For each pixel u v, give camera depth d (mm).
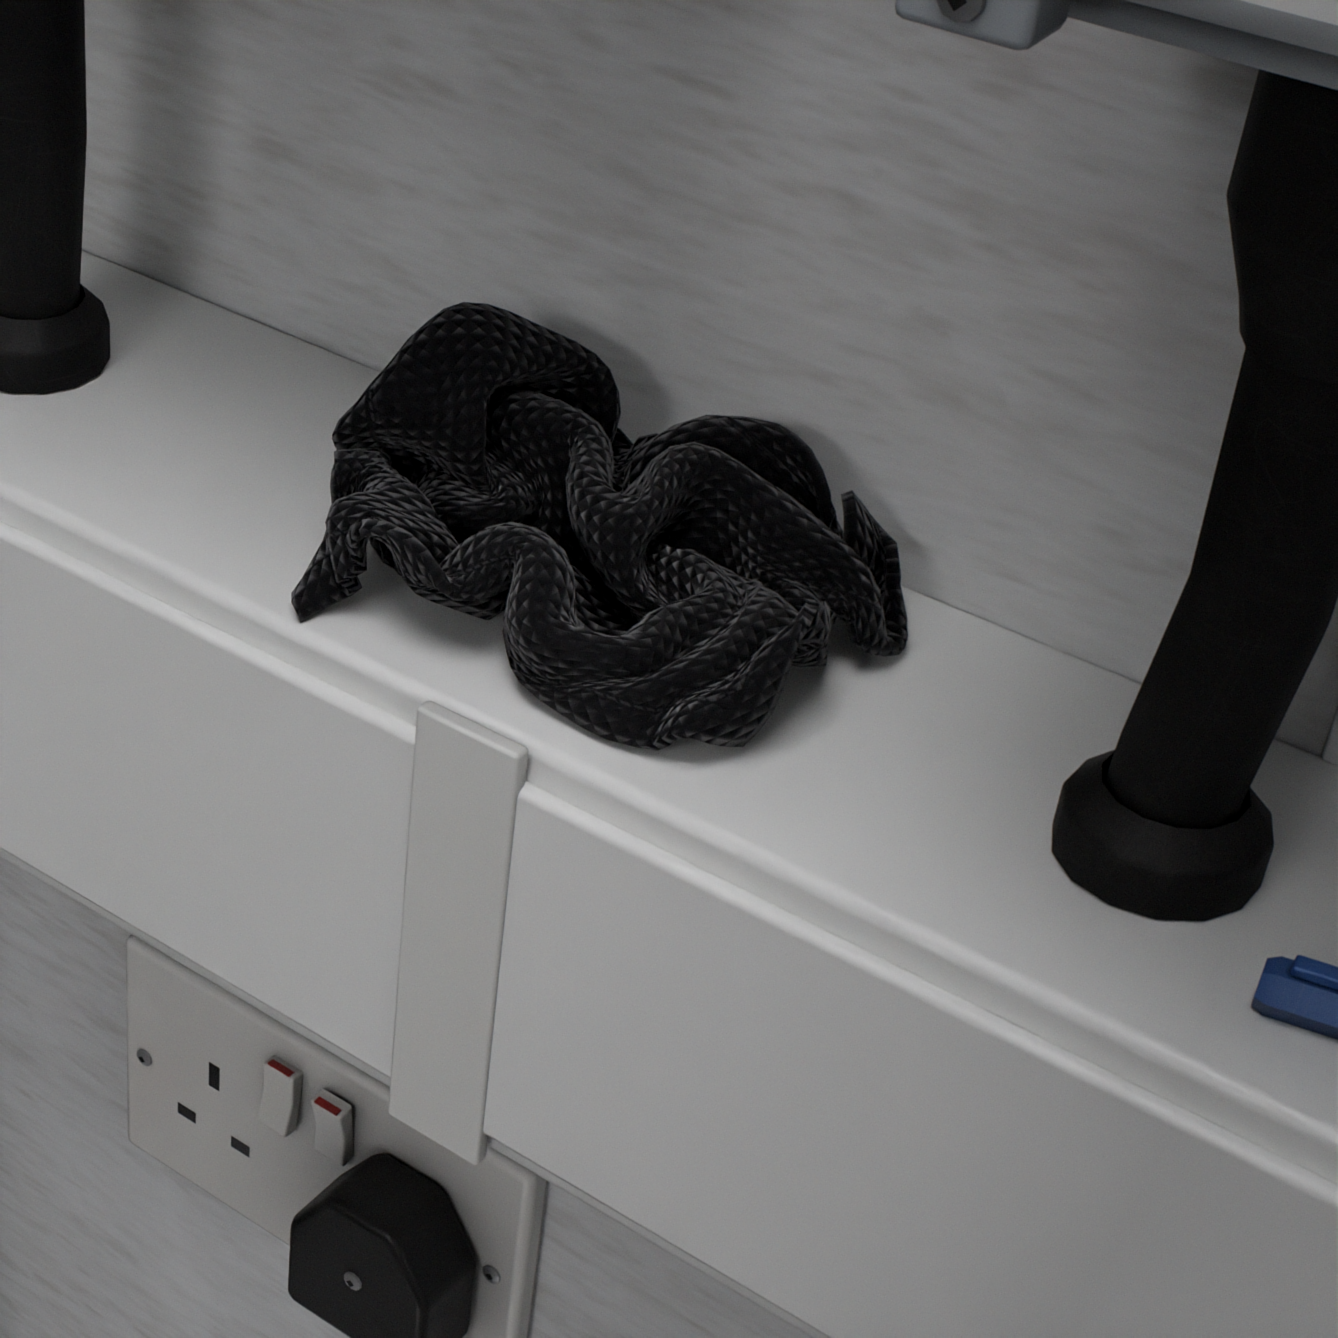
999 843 474
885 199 504
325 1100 737
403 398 534
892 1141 476
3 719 608
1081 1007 441
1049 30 348
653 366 560
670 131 530
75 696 584
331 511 525
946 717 504
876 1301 498
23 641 588
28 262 591
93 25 628
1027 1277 469
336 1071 736
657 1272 696
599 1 528
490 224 573
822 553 509
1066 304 489
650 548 522
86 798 599
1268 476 409
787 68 506
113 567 561
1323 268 382
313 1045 741
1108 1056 439
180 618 549
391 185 587
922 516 531
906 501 532
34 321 600
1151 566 501
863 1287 499
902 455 528
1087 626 517
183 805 576
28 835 622
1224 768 443
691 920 486
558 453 531
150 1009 785
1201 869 450
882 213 506
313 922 563
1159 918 456
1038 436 505
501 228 571
